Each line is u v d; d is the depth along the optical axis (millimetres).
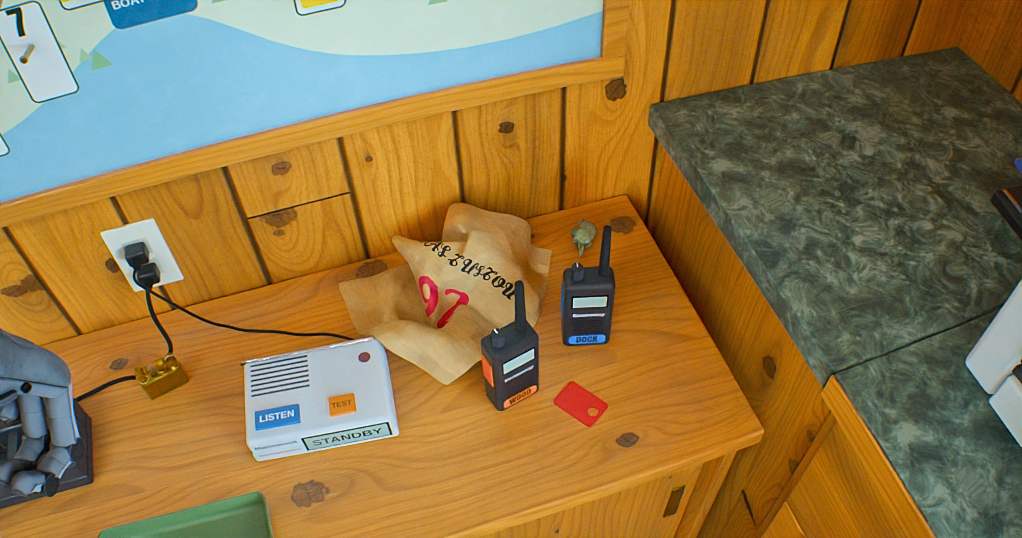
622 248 1057
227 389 913
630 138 1050
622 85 974
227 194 893
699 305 1100
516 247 975
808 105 1010
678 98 1022
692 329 967
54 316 932
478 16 816
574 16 856
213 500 816
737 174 919
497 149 987
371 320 976
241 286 1012
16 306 897
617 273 1028
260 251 978
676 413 888
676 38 944
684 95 1022
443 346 885
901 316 776
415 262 960
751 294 934
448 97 874
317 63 792
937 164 933
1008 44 1022
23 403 414
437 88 869
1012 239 846
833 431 781
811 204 885
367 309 989
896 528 698
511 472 843
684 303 994
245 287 1016
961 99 1027
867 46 1062
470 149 972
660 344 953
